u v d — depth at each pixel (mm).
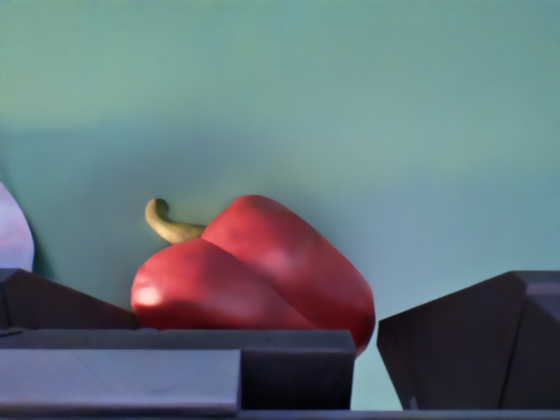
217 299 126
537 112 202
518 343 70
